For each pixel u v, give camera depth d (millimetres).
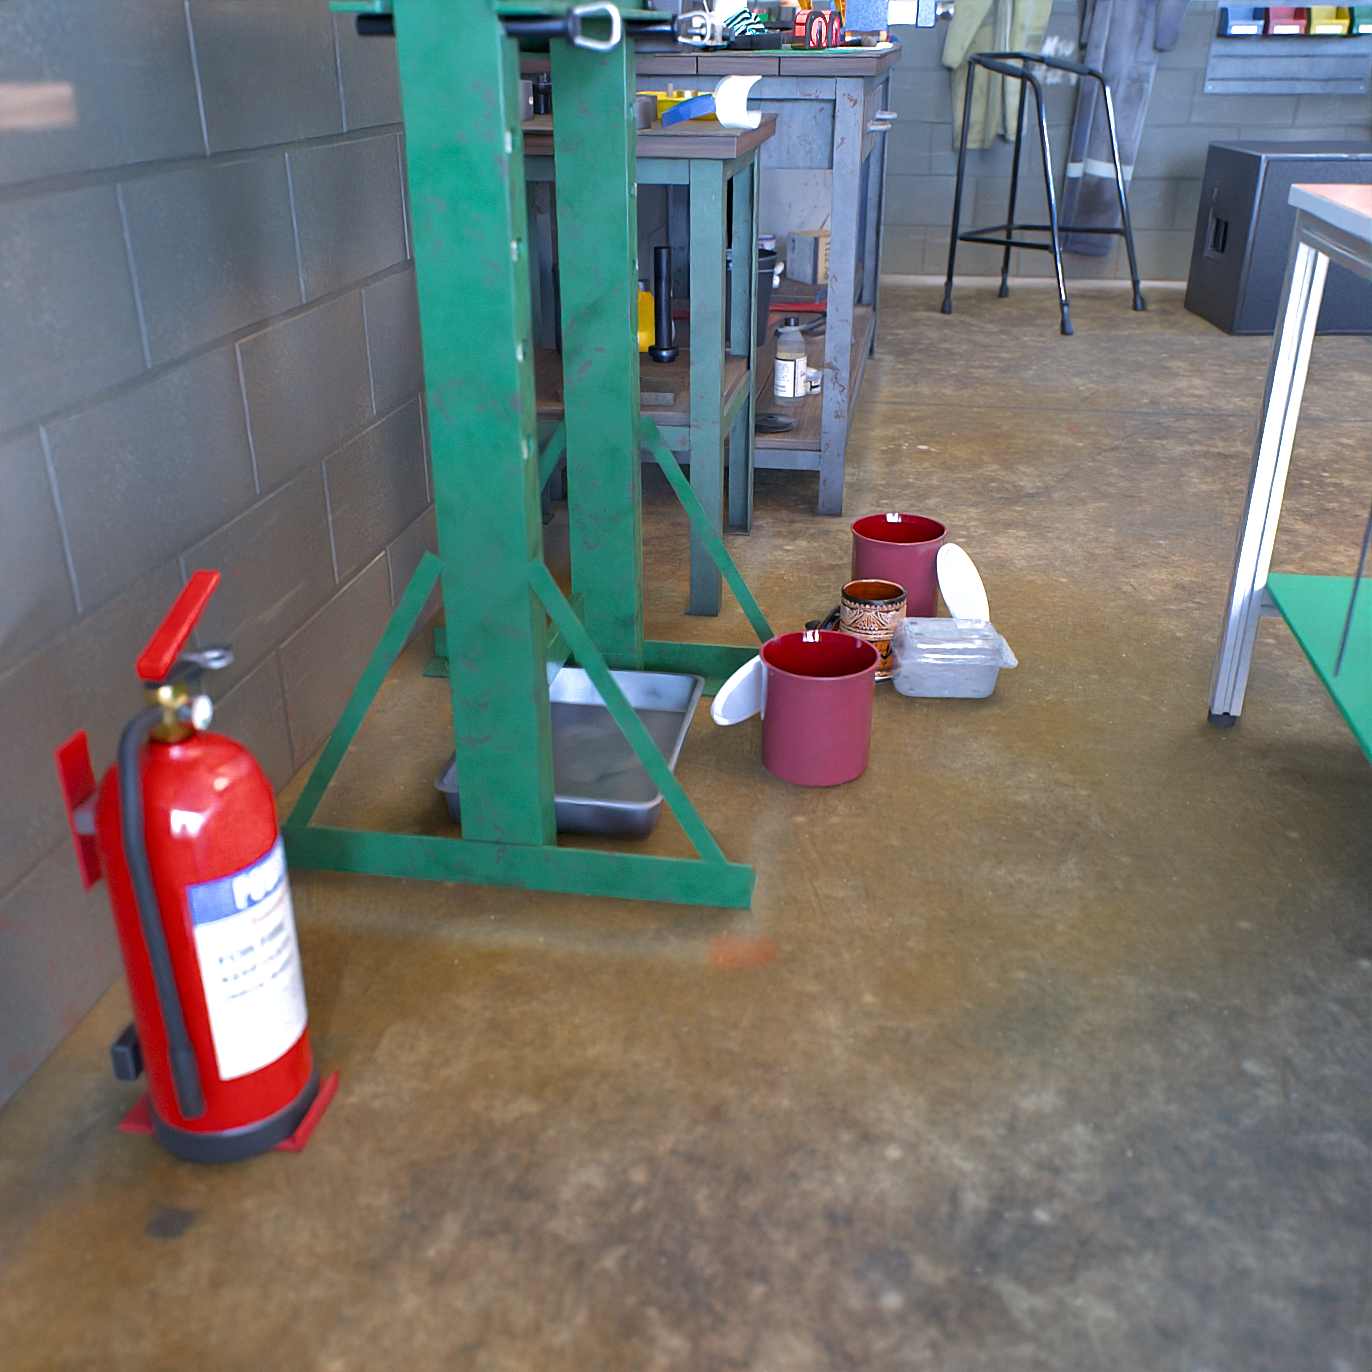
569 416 1988
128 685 1474
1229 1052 1397
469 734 1584
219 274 1604
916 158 5713
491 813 1625
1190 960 1535
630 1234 1182
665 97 2333
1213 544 2788
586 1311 1111
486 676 1548
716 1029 1425
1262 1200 1220
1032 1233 1185
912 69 5579
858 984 1493
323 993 1477
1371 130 5414
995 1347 1083
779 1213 1204
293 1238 1178
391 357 2145
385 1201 1215
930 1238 1180
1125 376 4158
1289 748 1992
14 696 1286
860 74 2555
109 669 1437
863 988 1487
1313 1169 1254
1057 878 1682
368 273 2033
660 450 2050
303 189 1805
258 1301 1120
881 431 3578
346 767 1931
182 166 1516
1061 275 4685
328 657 1984
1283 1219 1201
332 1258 1159
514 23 1276
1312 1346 1086
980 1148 1275
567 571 2639
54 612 1337
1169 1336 1093
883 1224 1193
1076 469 3268
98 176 1365
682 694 2077
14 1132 1291
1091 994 1479
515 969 1515
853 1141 1282
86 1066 1373
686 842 1754
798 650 1953
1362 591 1919
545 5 1227
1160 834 1776
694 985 1491
